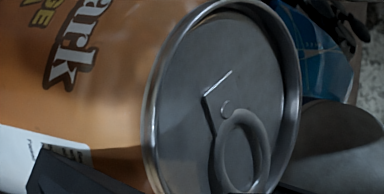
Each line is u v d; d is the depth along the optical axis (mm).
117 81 215
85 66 218
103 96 215
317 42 396
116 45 217
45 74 225
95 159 219
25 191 250
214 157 231
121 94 215
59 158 217
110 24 219
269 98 246
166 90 217
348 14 413
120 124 215
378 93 1001
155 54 215
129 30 218
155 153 213
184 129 223
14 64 233
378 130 312
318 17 406
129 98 214
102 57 217
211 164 232
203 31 224
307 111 311
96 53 218
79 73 218
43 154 223
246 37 236
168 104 218
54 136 224
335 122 305
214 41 227
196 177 229
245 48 236
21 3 241
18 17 238
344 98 421
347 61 417
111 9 222
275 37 246
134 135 215
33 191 223
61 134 223
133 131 215
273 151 253
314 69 396
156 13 220
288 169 297
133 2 222
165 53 213
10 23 239
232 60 233
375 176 297
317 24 407
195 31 222
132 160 217
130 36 217
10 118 234
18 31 236
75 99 218
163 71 211
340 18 416
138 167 217
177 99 220
